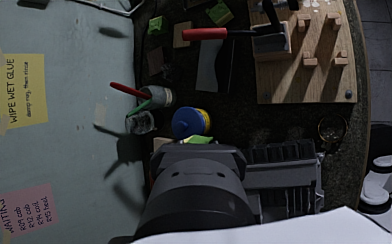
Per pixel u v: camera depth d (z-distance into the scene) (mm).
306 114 324
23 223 255
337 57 258
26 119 282
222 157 199
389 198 352
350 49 244
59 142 350
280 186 330
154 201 113
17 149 265
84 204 396
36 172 299
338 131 293
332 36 258
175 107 483
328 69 274
